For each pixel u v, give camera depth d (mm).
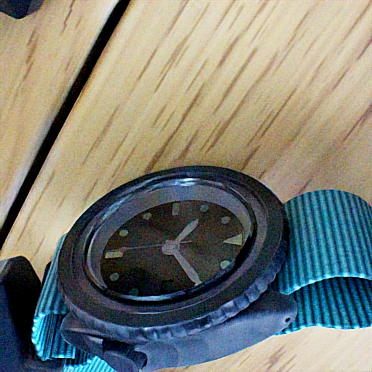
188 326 79
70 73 111
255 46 103
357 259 86
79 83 122
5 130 118
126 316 83
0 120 117
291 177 113
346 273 84
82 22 105
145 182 111
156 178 111
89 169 119
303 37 100
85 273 94
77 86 122
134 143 115
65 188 122
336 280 95
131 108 111
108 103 112
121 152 116
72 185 121
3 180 123
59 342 101
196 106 109
